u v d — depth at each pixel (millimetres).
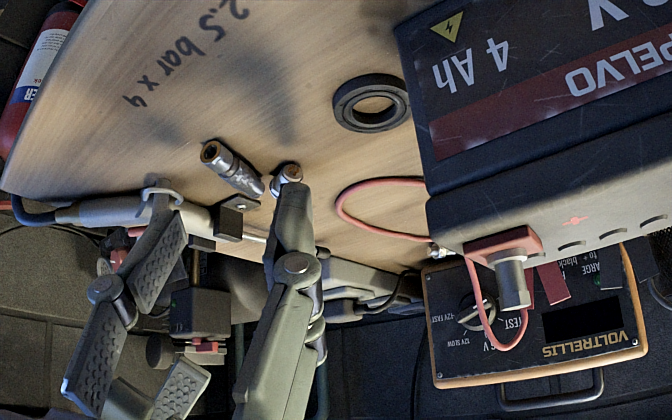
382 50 150
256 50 146
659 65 74
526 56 100
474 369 376
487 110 104
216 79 158
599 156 81
